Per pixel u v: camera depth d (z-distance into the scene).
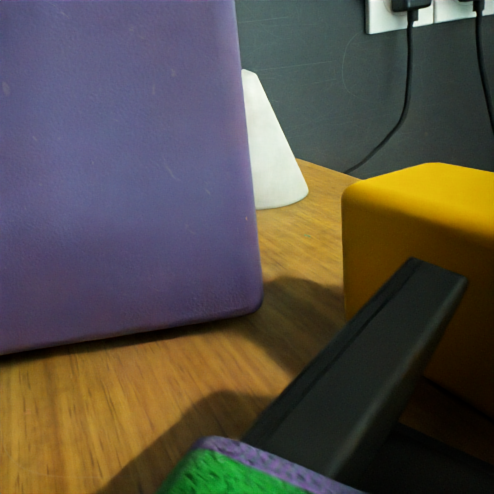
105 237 0.203
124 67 0.181
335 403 0.087
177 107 0.187
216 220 0.204
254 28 0.520
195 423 0.180
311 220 0.343
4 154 0.189
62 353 0.234
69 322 0.216
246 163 0.200
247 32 0.520
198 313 0.219
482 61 0.556
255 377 0.199
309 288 0.258
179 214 0.202
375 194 0.181
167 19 0.176
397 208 0.171
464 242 0.148
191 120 0.189
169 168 0.195
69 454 0.175
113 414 0.190
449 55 0.579
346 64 0.555
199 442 0.082
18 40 0.175
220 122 0.190
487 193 0.163
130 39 0.178
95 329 0.218
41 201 0.196
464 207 0.155
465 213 0.152
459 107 0.604
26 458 0.176
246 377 0.199
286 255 0.297
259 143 0.373
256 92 0.373
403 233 0.169
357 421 0.083
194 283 0.213
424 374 0.180
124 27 0.176
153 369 0.213
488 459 0.149
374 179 0.193
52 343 0.220
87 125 0.187
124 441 0.177
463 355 0.160
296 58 0.540
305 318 0.232
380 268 0.184
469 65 0.589
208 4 0.176
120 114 0.187
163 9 0.175
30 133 0.187
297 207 0.370
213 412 0.184
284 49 0.534
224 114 0.189
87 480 0.163
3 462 0.175
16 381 0.219
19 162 0.190
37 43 0.176
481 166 0.639
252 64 0.532
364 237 0.188
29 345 0.219
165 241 0.206
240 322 0.237
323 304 0.241
